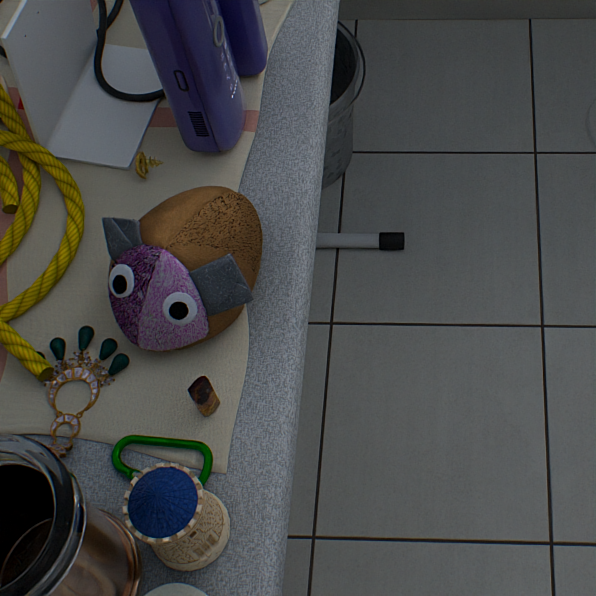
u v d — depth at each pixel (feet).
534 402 4.917
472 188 5.607
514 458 4.772
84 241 2.128
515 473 4.733
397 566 4.531
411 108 5.930
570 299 5.210
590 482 4.694
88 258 2.106
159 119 2.299
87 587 1.554
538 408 4.900
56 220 2.158
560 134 5.779
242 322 2.005
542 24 6.237
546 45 6.144
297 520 4.662
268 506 1.814
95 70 2.350
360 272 5.353
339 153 5.469
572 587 4.448
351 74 5.351
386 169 5.703
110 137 2.262
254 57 2.280
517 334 5.117
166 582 1.749
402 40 6.219
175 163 2.230
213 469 1.851
